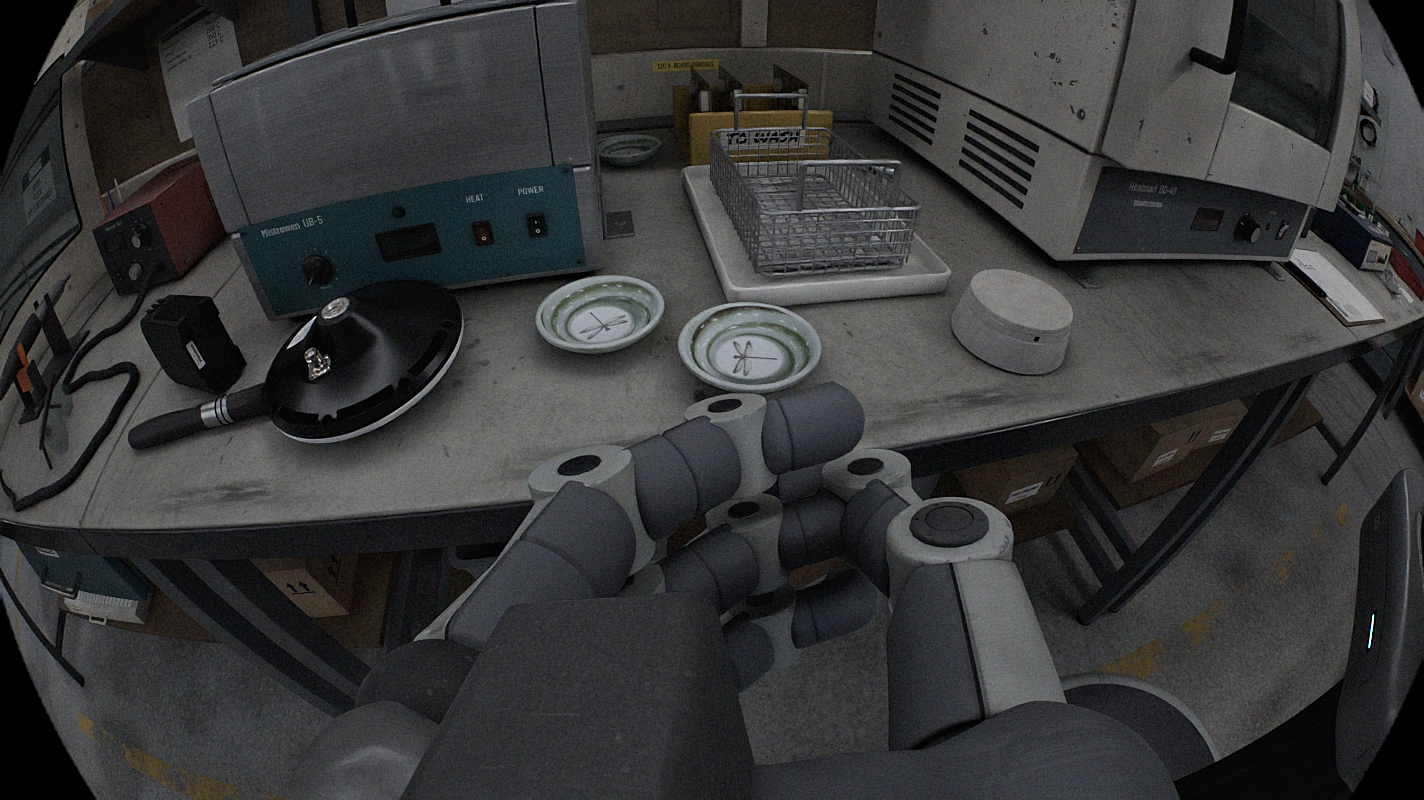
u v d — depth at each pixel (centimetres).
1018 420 35.3
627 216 57.0
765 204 56.6
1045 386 37.8
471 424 34.5
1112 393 37.3
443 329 35.5
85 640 79.3
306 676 58.1
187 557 27.9
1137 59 32.9
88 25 120.8
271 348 40.8
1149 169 37.6
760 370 37.5
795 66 85.2
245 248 36.4
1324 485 131.9
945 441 34.0
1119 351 41.4
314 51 30.5
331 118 32.4
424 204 38.8
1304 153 38.2
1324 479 132.0
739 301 43.2
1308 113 42.9
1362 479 130.5
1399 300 60.9
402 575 101.5
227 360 36.5
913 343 41.4
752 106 79.3
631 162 68.7
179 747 71.8
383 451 32.5
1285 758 31.4
